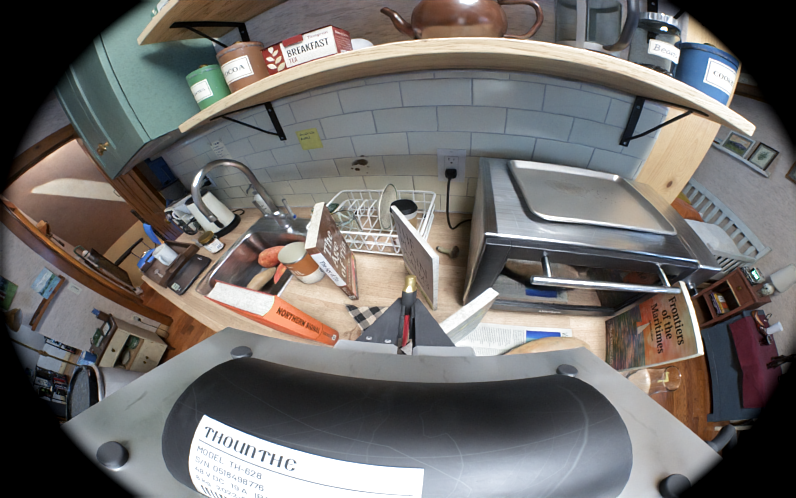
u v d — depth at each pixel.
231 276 0.631
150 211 0.915
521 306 0.353
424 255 0.280
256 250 0.735
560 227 0.227
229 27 0.163
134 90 0.130
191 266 0.578
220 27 0.146
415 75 0.315
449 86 0.325
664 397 0.521
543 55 0.119
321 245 0.313
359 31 0.231
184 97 0.252
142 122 0.194
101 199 1.224
